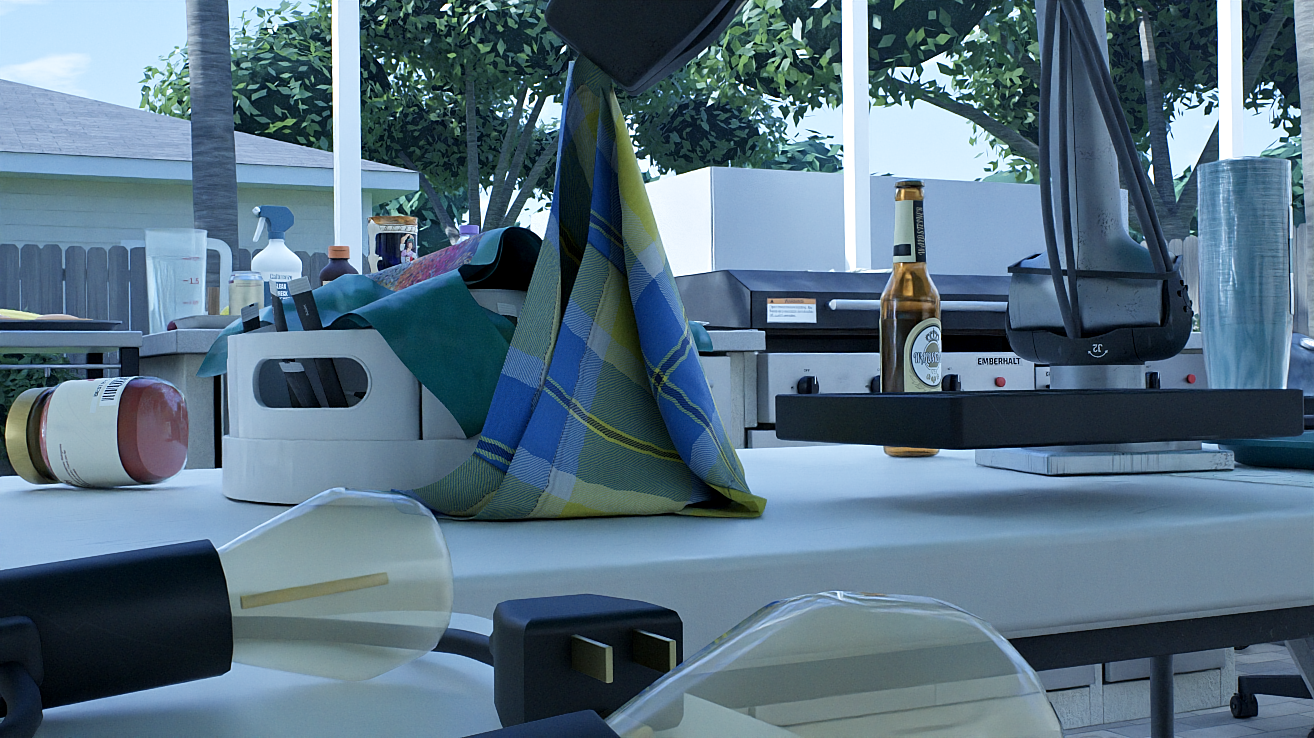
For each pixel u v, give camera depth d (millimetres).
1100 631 738
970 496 863
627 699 293
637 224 799
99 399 989
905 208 1276
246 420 882
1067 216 1025
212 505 867
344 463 830
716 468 760
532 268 914
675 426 771
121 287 11132
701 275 3360
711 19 806
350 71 3523
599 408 781
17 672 291
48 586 313
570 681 288
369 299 911
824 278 3332
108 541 675
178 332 2593
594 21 803
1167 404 796
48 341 2585
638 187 806
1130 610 682
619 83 817
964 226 4532
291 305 917
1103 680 3611
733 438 3122
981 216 4560
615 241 818
